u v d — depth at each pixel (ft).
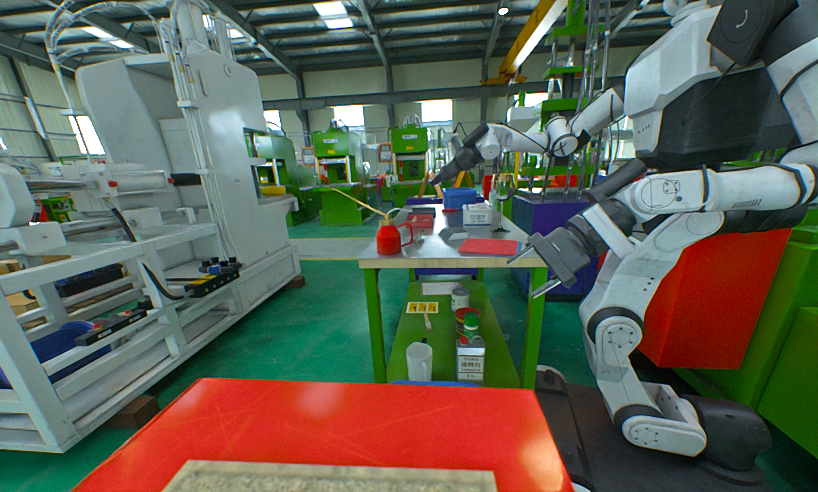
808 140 1.503
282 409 0.947
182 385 5.155
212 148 6.182
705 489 2.710
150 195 5.532
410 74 51.287
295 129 56.056
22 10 35.407
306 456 0.787
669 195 1.526
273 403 0.974
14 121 42.691
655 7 38.797
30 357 3.341
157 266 4.845
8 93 42.123
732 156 2.069
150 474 0.757
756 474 2.757
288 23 38.715
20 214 3.569
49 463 3.826
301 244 14.842
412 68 50.966
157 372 4.831
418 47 46.675
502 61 49.383
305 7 36.639
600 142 6.549
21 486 3.550
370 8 36.097
